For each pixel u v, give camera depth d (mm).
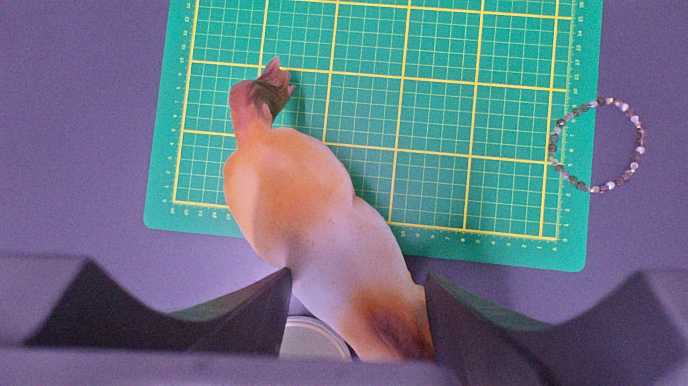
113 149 291
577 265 268
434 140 277
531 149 274
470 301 107
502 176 274
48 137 294
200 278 283
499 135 275
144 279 285
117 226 288
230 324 90
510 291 272
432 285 143
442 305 128
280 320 140
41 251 290
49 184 292
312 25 286
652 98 274
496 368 83
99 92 294
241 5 290
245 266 282
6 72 299
